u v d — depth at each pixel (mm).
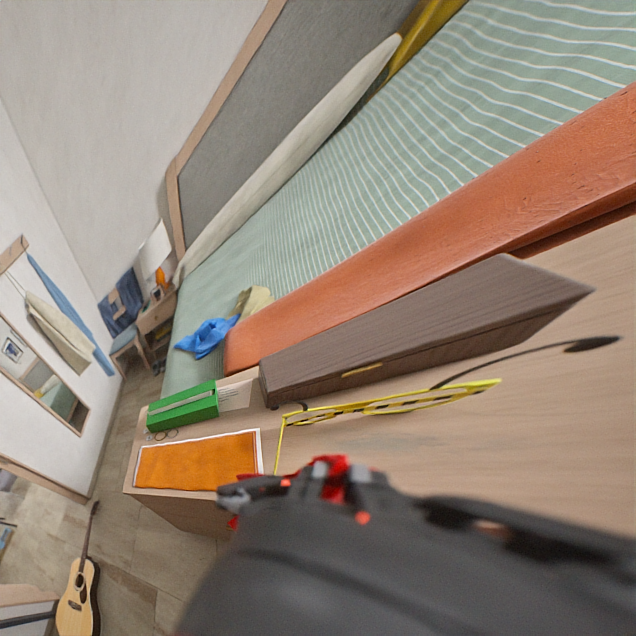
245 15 1040
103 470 1778
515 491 214
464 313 256
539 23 634
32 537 2105
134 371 2334
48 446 1371
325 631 54
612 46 517
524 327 244
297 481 145
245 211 1093
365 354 287
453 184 548
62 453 1473
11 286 1237
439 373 274
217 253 1200
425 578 64
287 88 1077
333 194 786
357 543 75
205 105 1158
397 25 1000
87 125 1279
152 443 554
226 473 364
